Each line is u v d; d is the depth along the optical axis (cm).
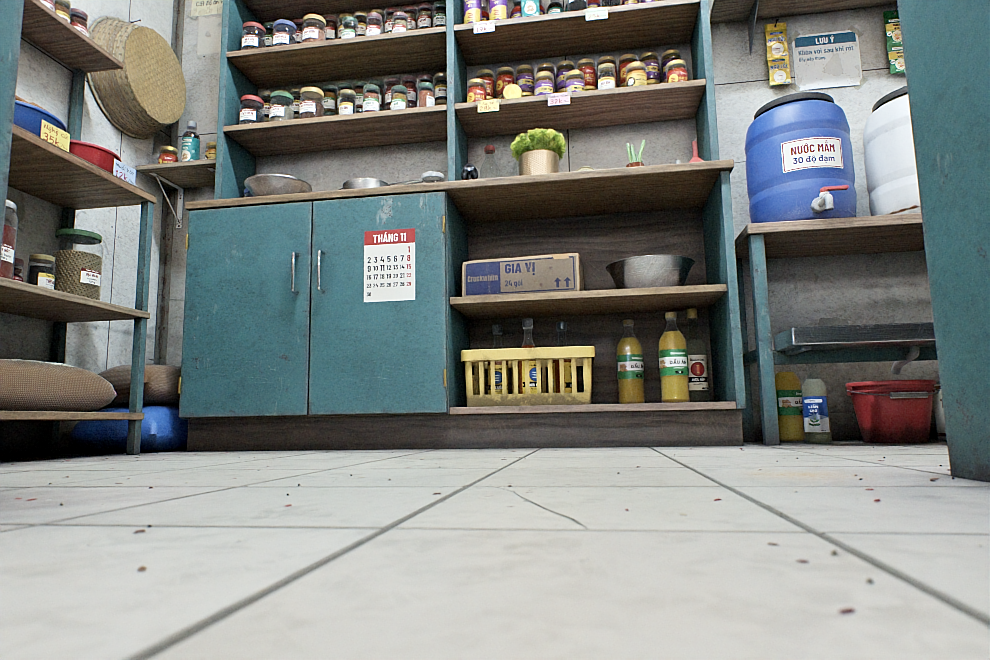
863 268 205.1
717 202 187.6
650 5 203.8
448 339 188.8
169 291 244.7
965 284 74.9
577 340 215.0
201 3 259.5
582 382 212.9
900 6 87.6
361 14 238.9
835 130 183.3
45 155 160.4
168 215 249.0
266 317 196.8
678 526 46.3
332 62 231.6
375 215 195.3
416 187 194.1
